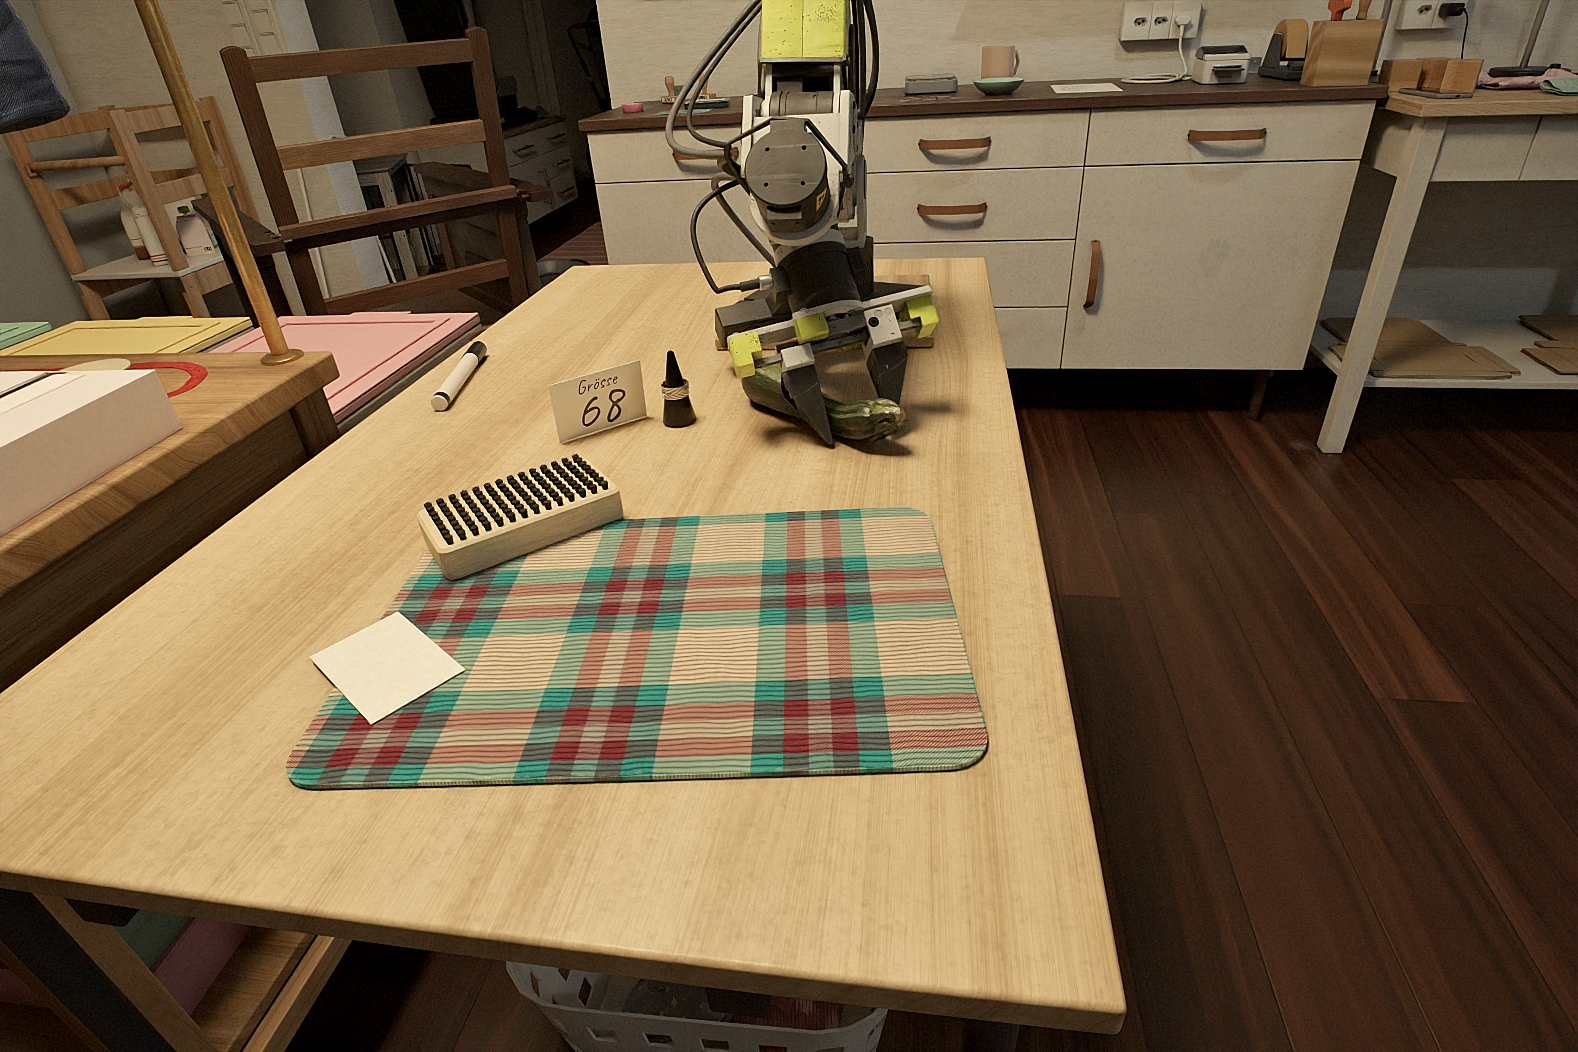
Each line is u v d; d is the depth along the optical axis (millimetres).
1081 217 1960
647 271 1128
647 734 391
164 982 736
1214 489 1932
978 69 2227
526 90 5859
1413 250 2295
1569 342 2088
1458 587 1571
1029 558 501
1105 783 1234
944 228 2021
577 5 6158
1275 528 1779
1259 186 1865
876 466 612
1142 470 2028
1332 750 1258
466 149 4226
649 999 952
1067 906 308
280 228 1648
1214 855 1119
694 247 629
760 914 313
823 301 616
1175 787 1219
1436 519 1771
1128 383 2480
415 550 550
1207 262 1969
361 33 3952
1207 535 1772
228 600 513
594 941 307
